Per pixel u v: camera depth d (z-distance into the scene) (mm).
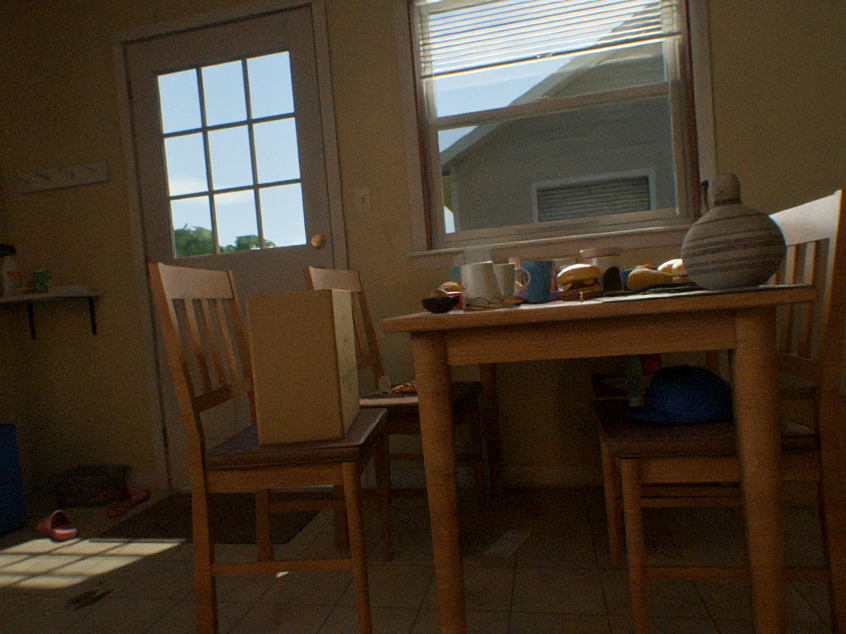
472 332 1106
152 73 2520
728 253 983
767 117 2011
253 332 1338
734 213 1002
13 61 2664
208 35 2448
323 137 2350
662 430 1178
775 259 984
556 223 2228
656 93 2151
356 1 2301
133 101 2543
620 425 1249
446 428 1125
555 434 2230
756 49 2007
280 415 1347
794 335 2032
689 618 1294
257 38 2401
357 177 2342
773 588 1020
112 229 2602
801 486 1840
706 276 1027
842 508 1073
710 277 1022
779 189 2016
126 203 2579
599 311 1000
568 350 1070
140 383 2616
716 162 2054
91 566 1851
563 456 2228
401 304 2333
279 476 1316
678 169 2145
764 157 2020
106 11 2545
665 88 2139
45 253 2686
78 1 2573
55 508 2493
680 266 1397
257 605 1514
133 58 2531
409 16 2260
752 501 1016
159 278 1307
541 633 1284
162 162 2541
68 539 2096
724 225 995
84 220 2631
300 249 2414
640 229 2098
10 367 2681
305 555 1799
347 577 1628
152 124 2529
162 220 2545
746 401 1007
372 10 2290
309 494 2381
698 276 1044
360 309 2371
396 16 2259
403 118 2276
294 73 2375
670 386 1237
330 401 1346
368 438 1364
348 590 1553
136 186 2547
